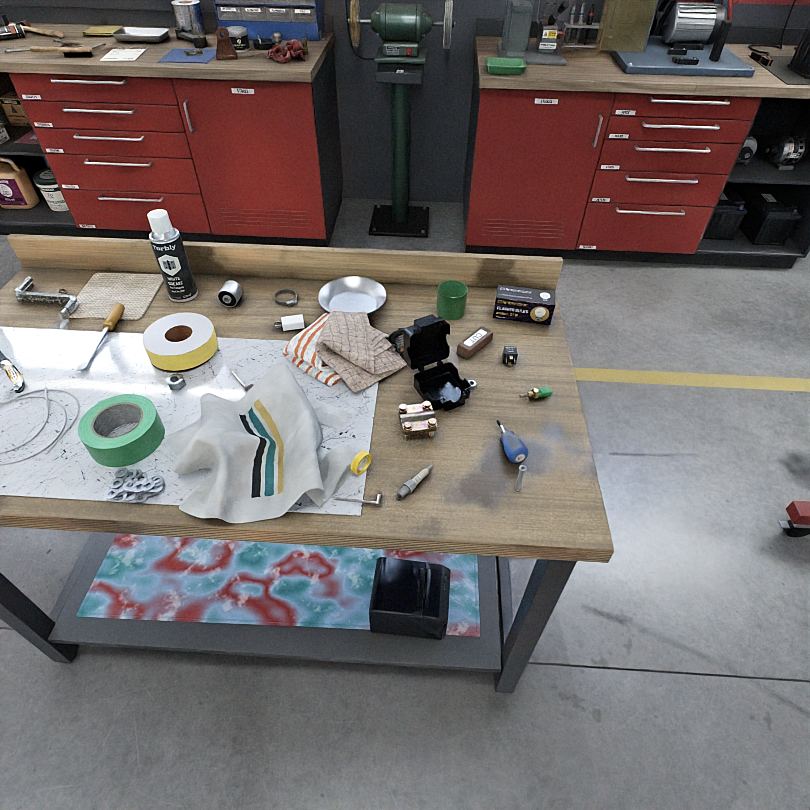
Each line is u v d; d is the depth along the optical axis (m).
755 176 2.668
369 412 1.026
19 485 0.902
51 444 0.961
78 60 2.416
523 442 0.982
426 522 0.866
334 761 1.373
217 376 1.088
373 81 2.997
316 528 0.856
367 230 3.205
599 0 2.683
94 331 1.180
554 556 0.860
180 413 1.018
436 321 1.020
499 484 0.918
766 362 2.441
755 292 2.817
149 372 1.093
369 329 1.125
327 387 1.070
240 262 1.306
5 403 1.030
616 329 2.591
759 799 1.330
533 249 2.987
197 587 1.506
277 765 1.366
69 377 1.081
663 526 1.854
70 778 1.342
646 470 2.017
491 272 1.285
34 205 3.125
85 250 1.307
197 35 2.580
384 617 1.343
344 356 1.060
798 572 1.743
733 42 2.748
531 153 2.568
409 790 1.334
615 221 2.782
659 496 1.938
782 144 2.672
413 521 0.866
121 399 0.971
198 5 2.649
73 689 1.480
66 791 1.324
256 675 1.511
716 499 1.932
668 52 2.486
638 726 1.436
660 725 1.438
